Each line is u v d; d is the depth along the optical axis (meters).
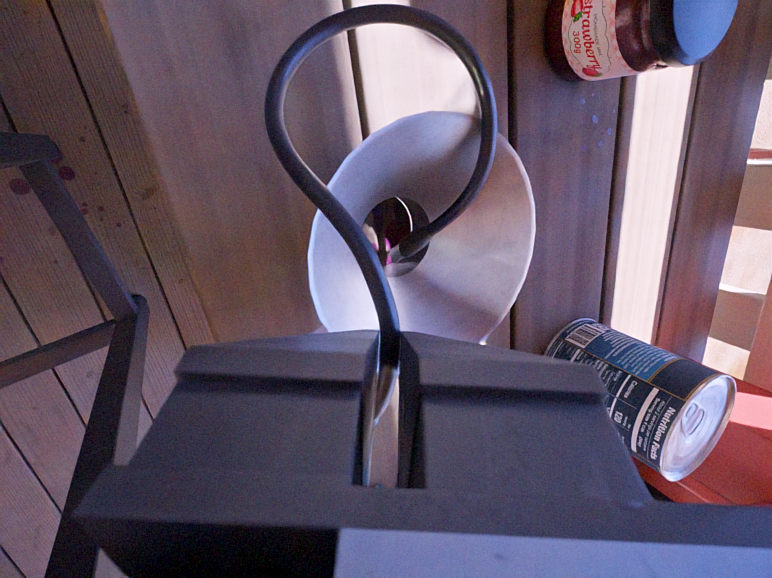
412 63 0.225
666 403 0.279
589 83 0.291
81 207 0.774
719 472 0.412
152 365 0.923
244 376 0.053
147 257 0.853
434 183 0.215
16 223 0.737
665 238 0.399
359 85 0.219
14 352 0.795
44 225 0.757
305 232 0.226
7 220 0.730
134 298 0.835
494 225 0.224
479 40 0.240
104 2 0.160
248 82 0.191
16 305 0.780
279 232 0.220
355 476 0.054
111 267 0.725
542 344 0.359
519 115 0.271
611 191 0.344
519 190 0.210
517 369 0.056
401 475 0.089
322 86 0.207
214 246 0.206
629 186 0.348
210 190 0.198
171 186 0.190
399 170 0.198
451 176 0.210
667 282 0.429
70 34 0.694
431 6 0.221
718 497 0.385
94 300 0.833
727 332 0.512
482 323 0.229
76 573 0.301
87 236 0.680
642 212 0.368
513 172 0.204
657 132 0.343
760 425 0.384
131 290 0.857
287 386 0.054
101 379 0.559
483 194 0.216
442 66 0.234
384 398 0.151
